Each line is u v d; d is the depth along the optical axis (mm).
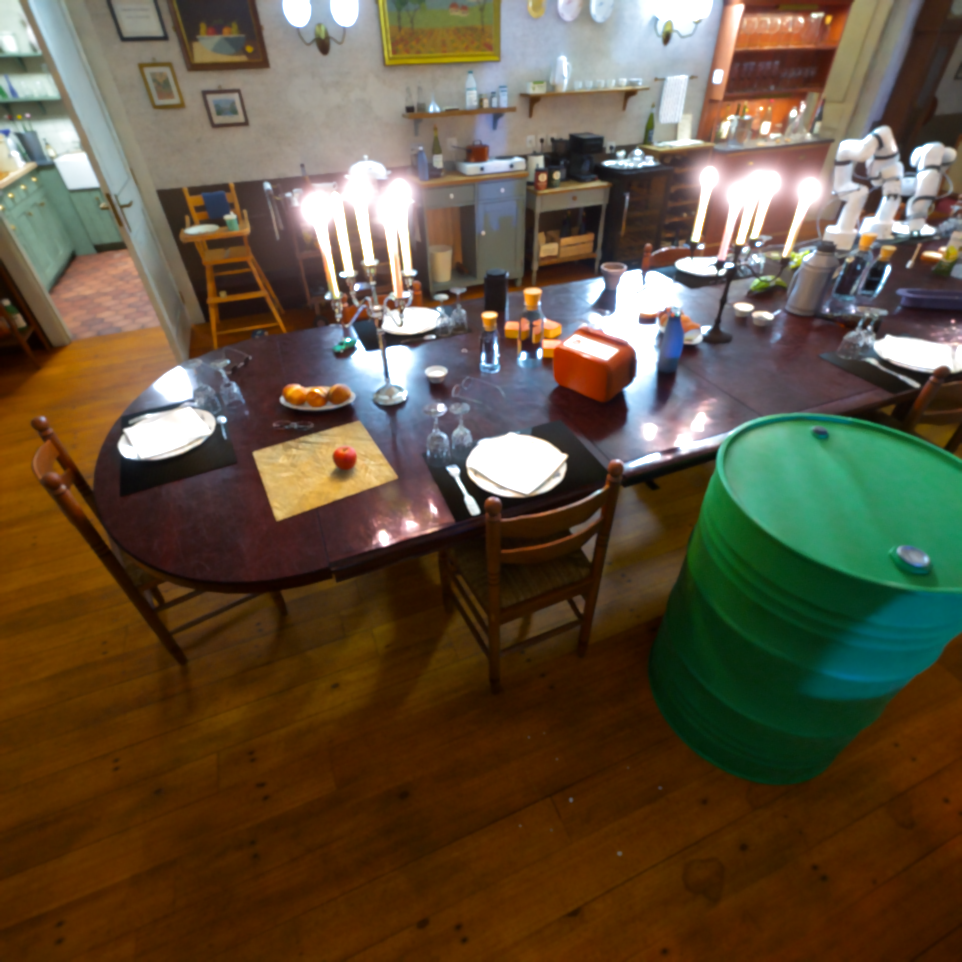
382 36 3528
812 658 1116
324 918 1280
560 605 1978
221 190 3719
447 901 1299
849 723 1254
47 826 1449
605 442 1505
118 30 3063
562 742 1588
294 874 1350
